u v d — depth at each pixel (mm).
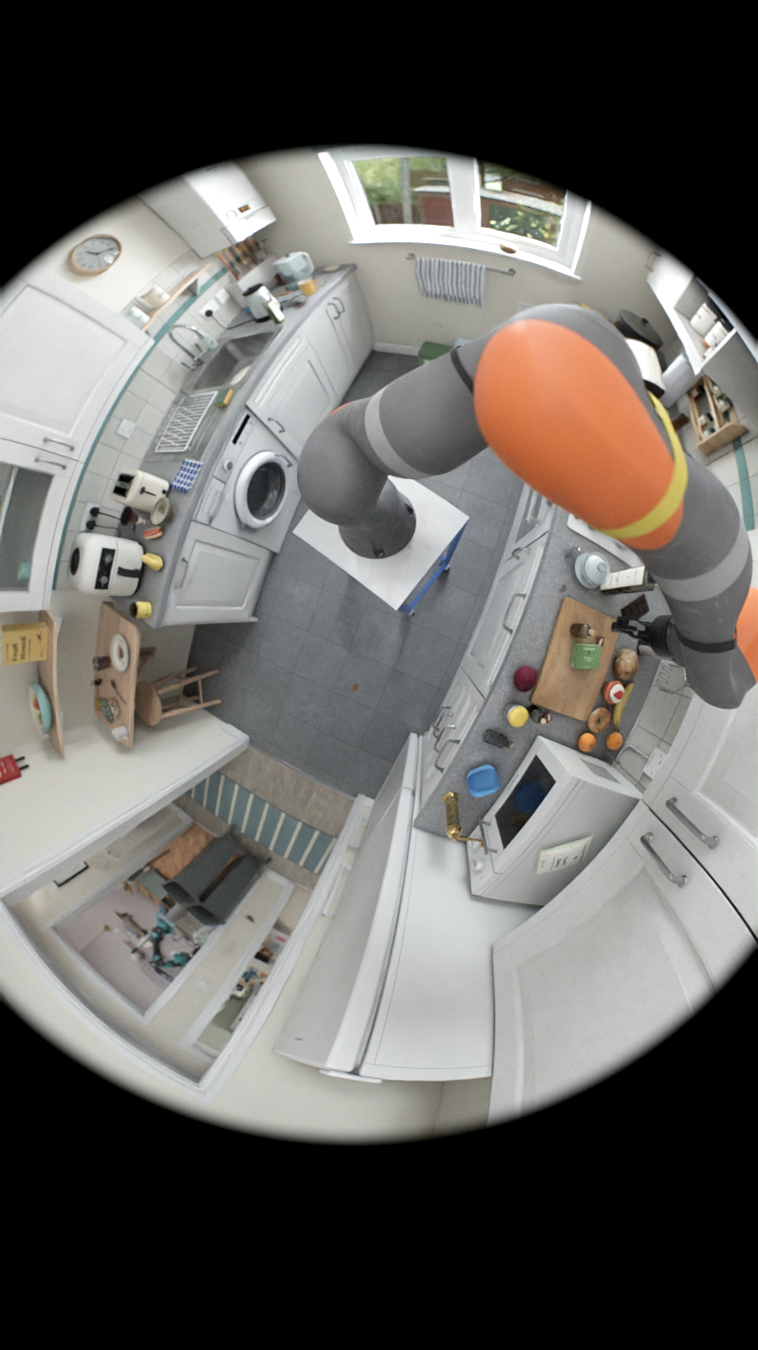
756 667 94
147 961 1480
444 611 1644
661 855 186
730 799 108
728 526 72
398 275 681
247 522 1350
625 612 628
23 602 566
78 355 274
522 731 753
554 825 496
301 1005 364
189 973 847
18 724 754
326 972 447
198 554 1159
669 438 70
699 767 198
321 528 860
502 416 120
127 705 1192
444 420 215
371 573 837
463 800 815
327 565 1786
